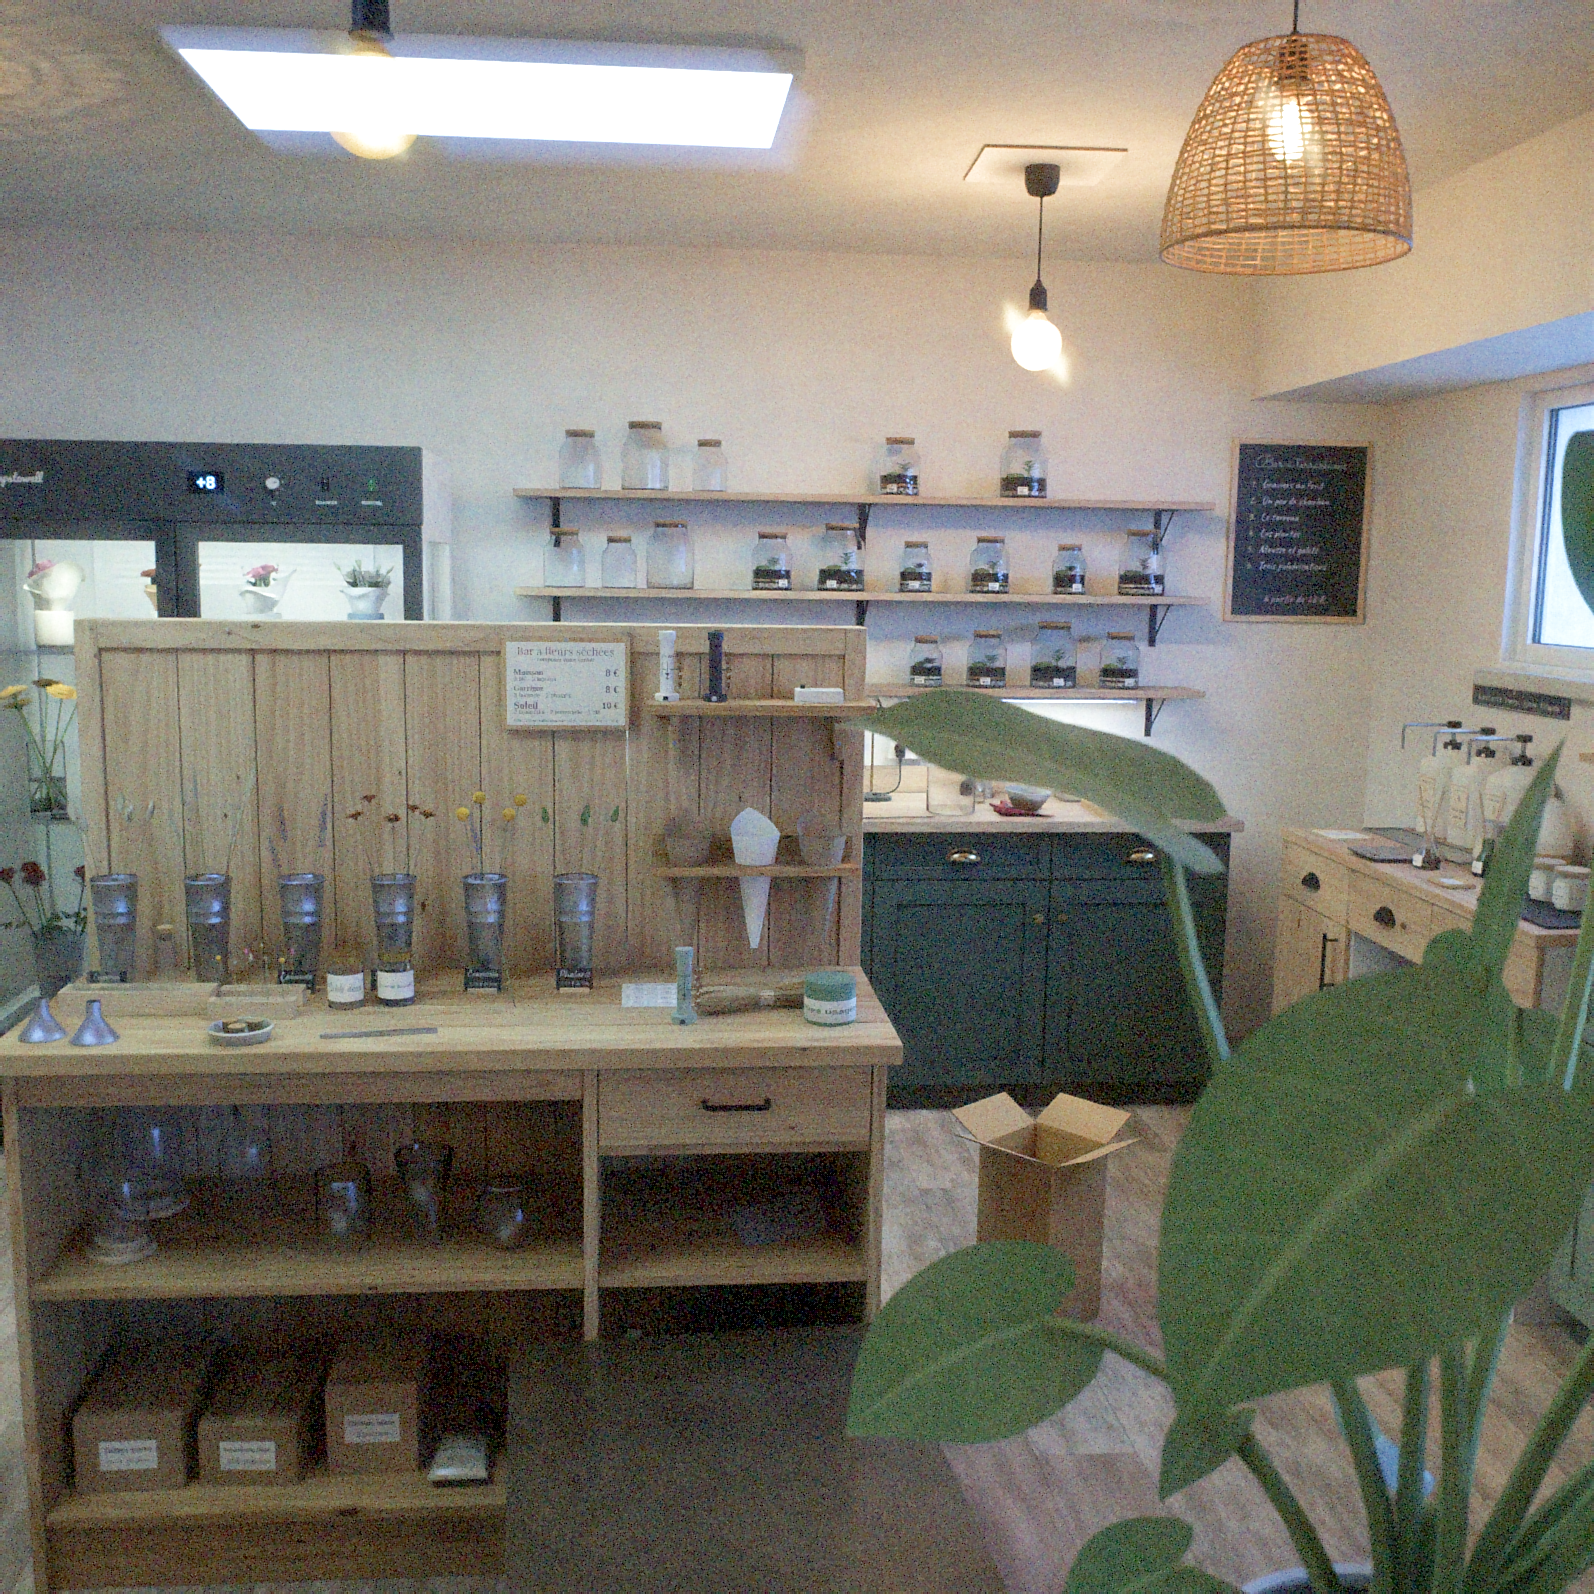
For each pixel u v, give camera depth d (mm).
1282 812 5426
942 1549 1990
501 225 4684
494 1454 2730
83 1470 2582
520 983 2821
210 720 2826
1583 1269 3379
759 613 5159
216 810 2850
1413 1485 519
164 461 4195
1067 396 5150
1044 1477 2935
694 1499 2089
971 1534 2022
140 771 2827
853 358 5069
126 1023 2538
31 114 3548
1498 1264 346
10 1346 3349
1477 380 4553
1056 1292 568
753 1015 2645
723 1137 2528
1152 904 4856
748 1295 2882
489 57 2986
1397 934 4072
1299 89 2250
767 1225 2740
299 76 3119
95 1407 2610
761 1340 2524
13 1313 3496
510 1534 2006
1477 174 3781
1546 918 3546
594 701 2864
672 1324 3075
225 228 4774
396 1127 2966
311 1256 2598
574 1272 2558
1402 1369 3352
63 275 4810
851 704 2801
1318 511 5273
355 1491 2613
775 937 2981
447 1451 2671
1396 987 367
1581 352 3942
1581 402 4262
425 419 4972
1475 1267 347
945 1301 577
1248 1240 365
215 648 2798
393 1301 3015
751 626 2882
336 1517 2564
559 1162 3006
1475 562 4723
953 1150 4585
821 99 3363
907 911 4787
